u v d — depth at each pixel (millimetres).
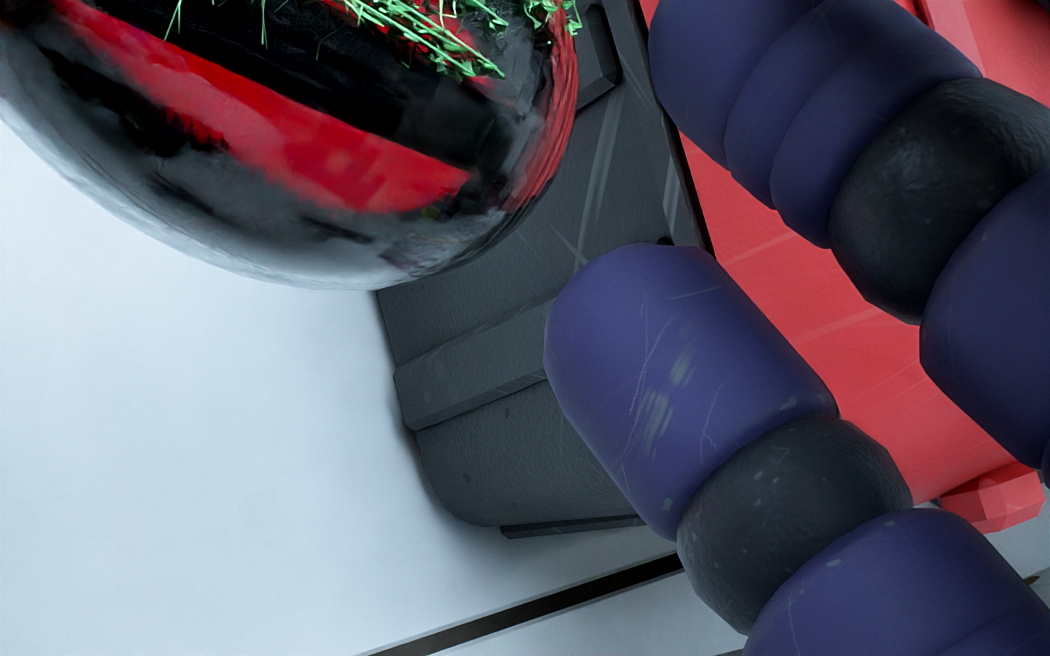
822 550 78
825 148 78
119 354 235
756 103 81
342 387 258
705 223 185
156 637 226
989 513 188
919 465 173
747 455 81
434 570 259
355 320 264
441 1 103
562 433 221
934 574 75
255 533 241
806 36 80
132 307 239
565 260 213
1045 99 172
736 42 82
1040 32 176
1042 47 175
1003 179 74
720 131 84
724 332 85
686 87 85
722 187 180
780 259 176
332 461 253
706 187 181
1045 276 70
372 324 266
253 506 242
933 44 79
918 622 73
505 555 270
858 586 75
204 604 232
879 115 77
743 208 178
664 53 86
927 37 79
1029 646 73
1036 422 71
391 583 254
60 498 223
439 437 251
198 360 243
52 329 229
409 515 259
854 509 79
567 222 211
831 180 79
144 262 242
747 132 82
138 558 228
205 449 239
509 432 233
